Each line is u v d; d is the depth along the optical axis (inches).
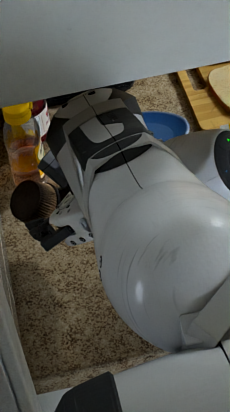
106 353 41.23
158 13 26.93
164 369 17.88
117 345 41.52
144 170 24.47
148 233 19.69
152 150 25.30
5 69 27.13
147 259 19.27
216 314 18.55
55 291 44.19
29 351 41.65
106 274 21.41
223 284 18.85
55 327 42.57
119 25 26.93
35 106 51.65
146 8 26.70
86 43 27.13
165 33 27.55
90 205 25.21
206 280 18.87
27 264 45.62
